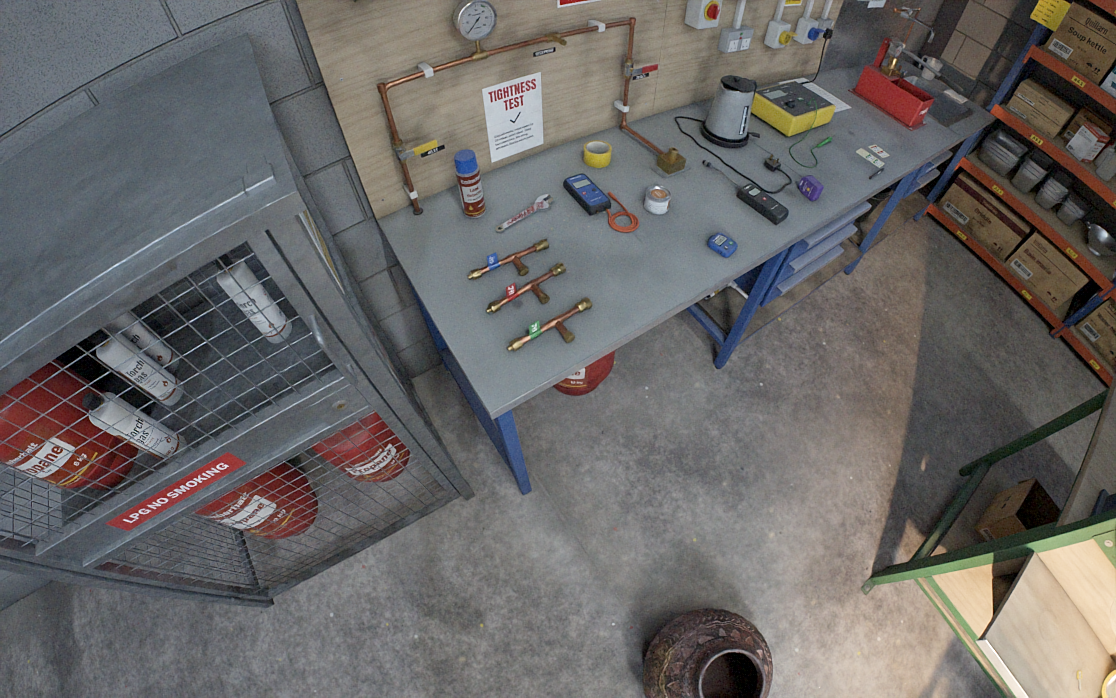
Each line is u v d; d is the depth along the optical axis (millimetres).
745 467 1781
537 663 1408
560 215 1271
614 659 1411
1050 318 2060
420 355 1934
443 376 2028
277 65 815
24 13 431
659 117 1567
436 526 1678
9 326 364
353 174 1148
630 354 2076
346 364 803
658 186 1266
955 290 2288
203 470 776
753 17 1415
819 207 1309
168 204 465
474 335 1061
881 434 1826
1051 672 638
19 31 444
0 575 1171
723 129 1424
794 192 1345
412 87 1032
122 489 809
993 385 1932
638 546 1631
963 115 1797
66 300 388
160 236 427
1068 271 1881
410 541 1644
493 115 1233
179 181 486
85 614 1357
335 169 1103
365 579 1558
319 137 1009
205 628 1401
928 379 1968
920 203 2422
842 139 1546
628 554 1617
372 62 923
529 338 1036
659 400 1953
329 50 843
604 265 1169
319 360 995
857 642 1370
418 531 1666
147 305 983
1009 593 765
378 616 1485
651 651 1291
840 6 1583
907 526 1593
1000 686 1053
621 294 1119
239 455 815
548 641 1451
